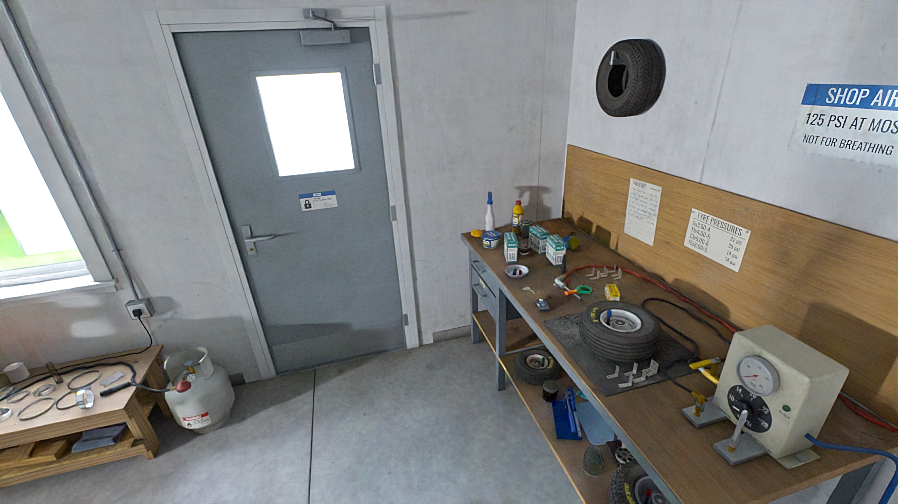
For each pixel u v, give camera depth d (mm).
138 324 2256
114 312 2195
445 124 2270
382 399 2405
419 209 2436
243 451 2118
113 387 1962
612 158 2079
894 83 1011
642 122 1865
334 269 2448
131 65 1785
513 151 2449
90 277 2140
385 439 2143
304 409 2363
